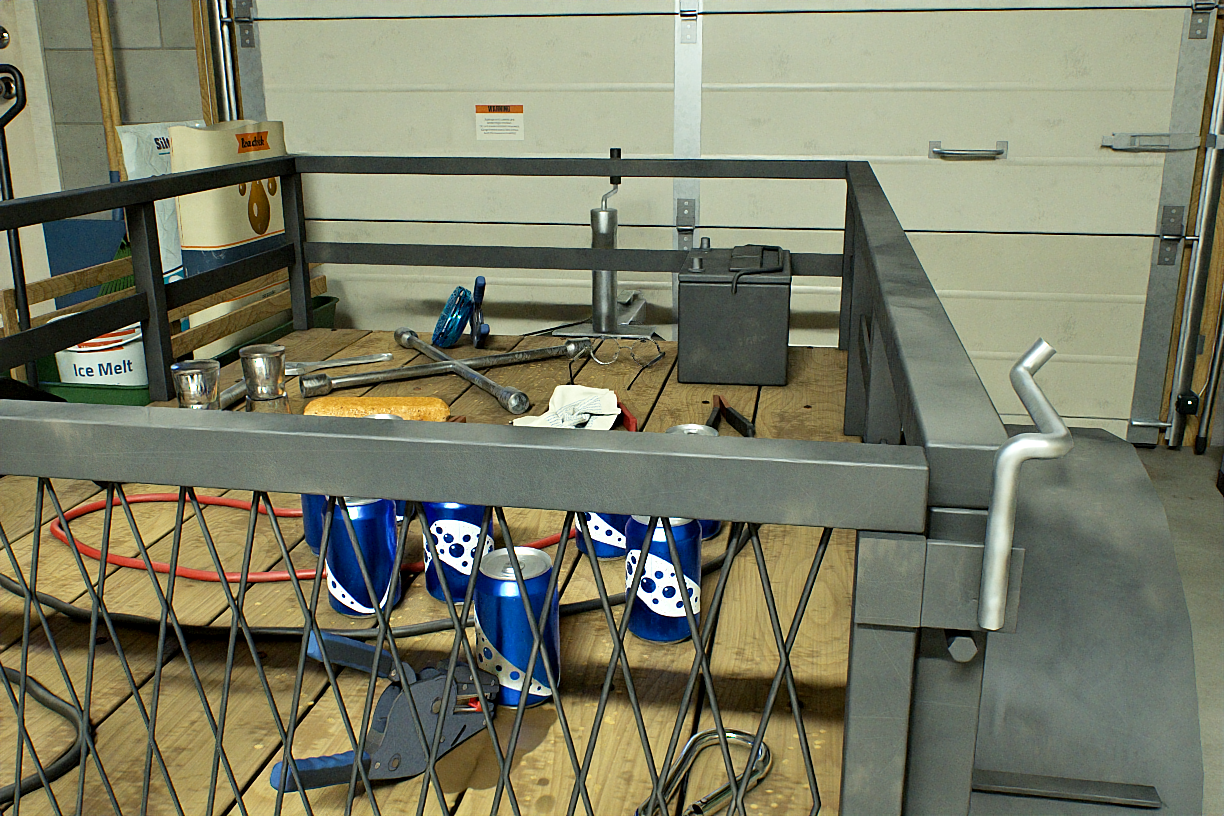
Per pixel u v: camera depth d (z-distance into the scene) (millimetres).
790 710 861
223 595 1055
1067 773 873
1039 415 440
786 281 1685
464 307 1940
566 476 465
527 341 2039
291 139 3030
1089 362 2823
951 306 2845
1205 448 2870
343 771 716
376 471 480
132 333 2295
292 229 2079
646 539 485
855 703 471
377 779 747
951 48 2672
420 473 476
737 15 2737
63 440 503
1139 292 2755
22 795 773
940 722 500
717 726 506
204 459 493
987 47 2657
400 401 1500
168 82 3101
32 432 505
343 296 3134
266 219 2690
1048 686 896
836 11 2698
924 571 443
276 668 926
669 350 1968
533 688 852
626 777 781
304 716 867
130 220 1601
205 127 2619
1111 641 903
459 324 1936
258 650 954
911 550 441
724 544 1163
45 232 3211
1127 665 894
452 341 1958
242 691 891
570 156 2905
